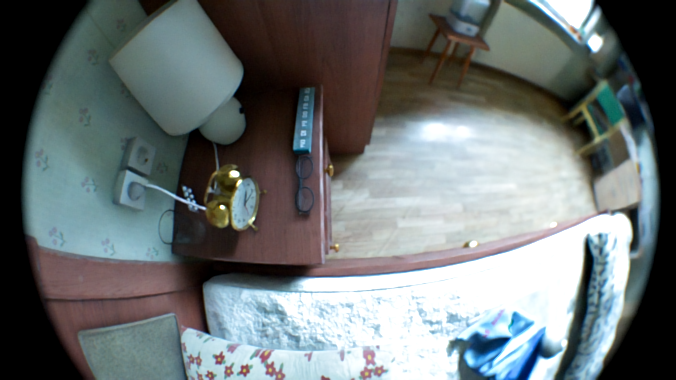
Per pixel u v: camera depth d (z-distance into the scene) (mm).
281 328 362
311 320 368
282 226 389
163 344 212
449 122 1094
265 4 274
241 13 281
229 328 358
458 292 372
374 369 231
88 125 129
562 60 686
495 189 972
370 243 918
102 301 119
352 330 359
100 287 122
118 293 160
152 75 154
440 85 1183
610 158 761
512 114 1132
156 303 256
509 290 360
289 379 219
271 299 384
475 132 1077
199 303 405
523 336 295
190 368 201
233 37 341
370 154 1038
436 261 493
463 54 1188
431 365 322
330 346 350
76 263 84
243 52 396
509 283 365
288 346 349
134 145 242
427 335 347
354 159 1032
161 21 106
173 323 271
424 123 1090
